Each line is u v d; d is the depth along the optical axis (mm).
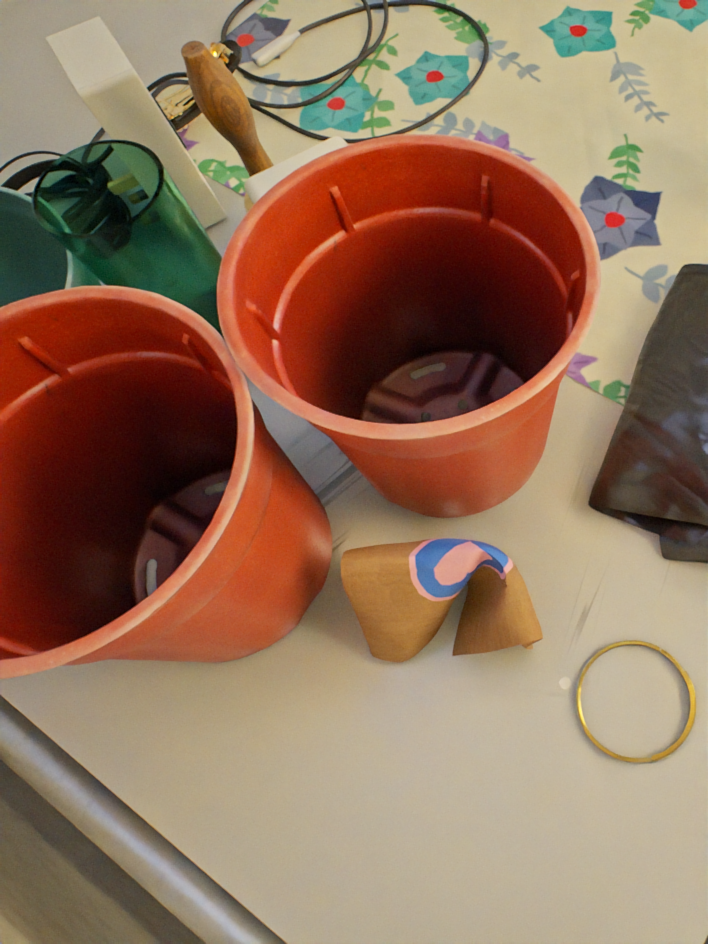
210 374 336
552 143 553
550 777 376
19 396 334
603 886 355
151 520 430
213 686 397
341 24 612
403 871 360
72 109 579
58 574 365
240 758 382
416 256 400
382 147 341
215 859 364
